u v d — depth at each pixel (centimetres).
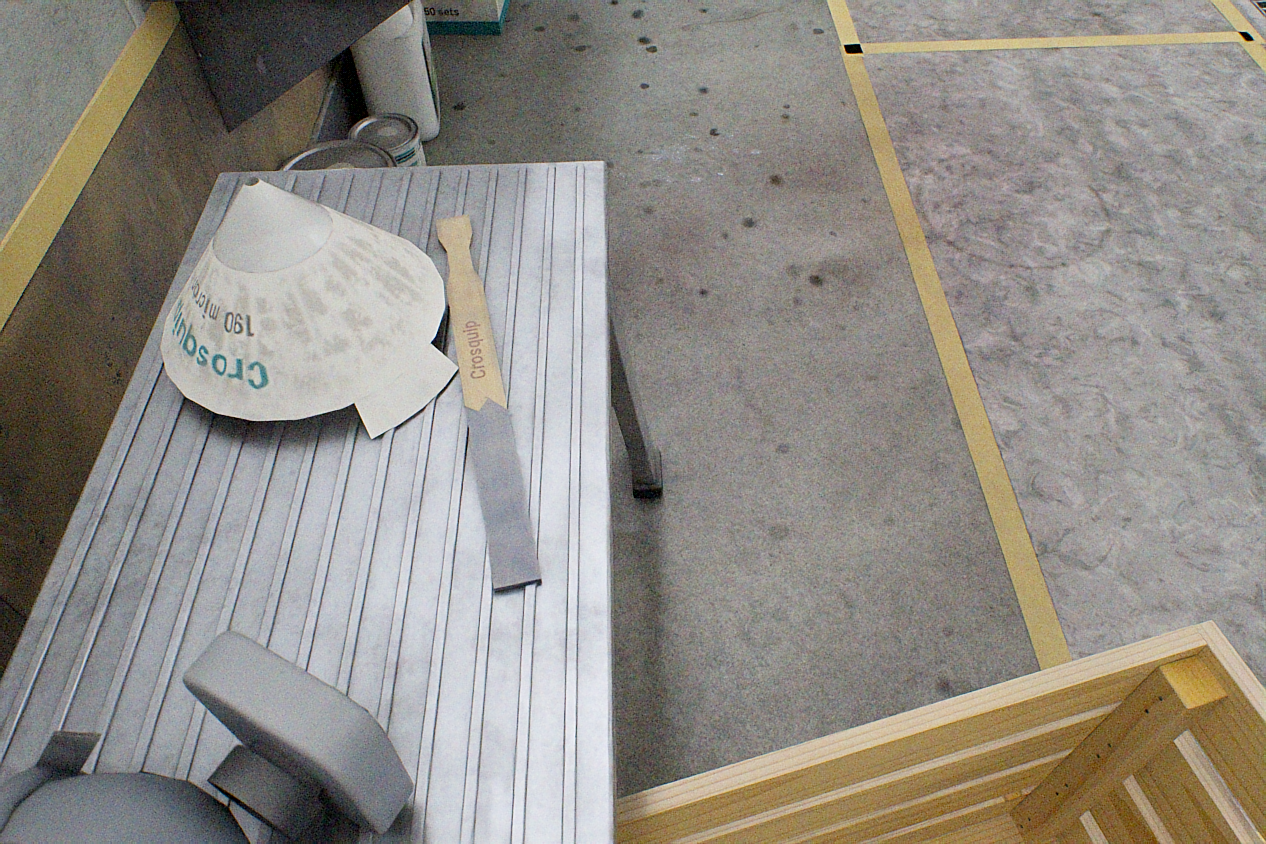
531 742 42.1
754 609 100.9
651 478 107.6
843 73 169.5
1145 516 107.3
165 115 96.0
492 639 45.4
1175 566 103.1
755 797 56.0
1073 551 104.5
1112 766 66.5
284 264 50.8
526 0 189.7
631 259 138.0
